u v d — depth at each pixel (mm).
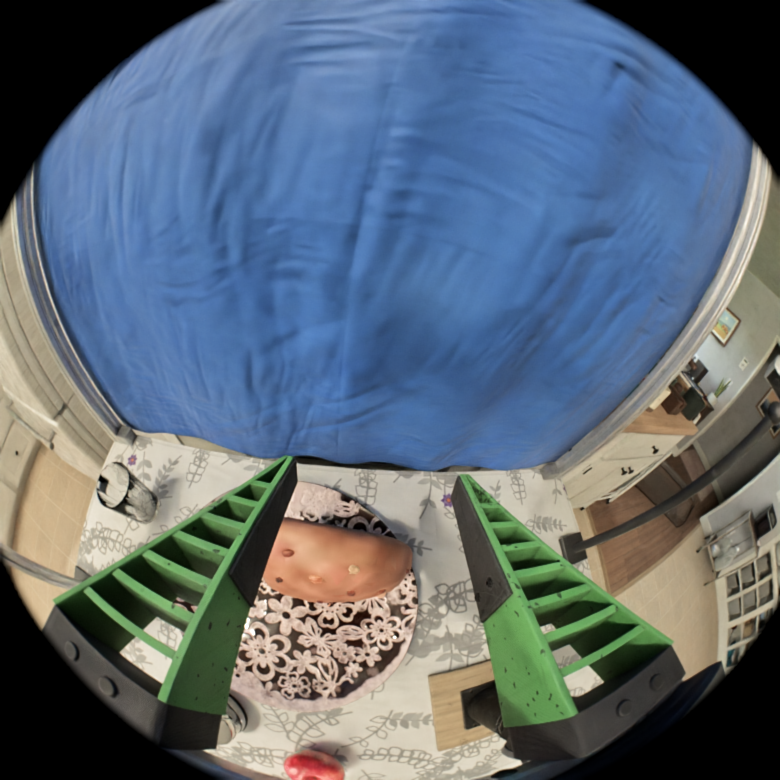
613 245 159
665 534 1159
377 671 182
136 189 84
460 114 97
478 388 279
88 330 158
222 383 247
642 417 496
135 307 169
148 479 275
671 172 81
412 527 355
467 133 108
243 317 196
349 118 97
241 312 192
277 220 147
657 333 227
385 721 132
